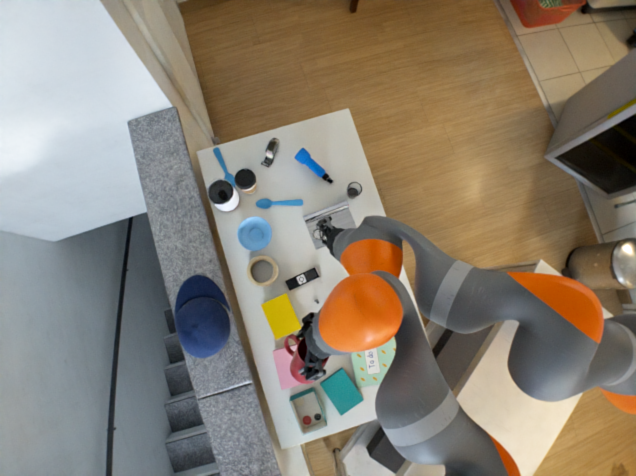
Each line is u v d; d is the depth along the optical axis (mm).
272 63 2074
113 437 1917
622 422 1833
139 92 1056
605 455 1806
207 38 2090
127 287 2856
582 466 1797
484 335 1643
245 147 1230
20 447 1341
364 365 1130
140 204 1957
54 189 1452
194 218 1132
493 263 1943
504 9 2171
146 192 1140
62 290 2012
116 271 2752
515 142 2043
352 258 793
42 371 1645
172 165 1154
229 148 1228
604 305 1924
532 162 2029
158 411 2697
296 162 1226
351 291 576
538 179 2016
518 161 2027
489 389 1130
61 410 1682
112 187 1633
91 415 1902
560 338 573
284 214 1201
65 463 1568
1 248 1612
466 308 664
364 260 769
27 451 1370
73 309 2064
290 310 1105
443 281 690
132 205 1932
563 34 2161
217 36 2093
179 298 1086
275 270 1130
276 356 1085
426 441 556
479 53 2118
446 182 1999
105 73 927
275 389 1124
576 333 565
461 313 670
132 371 2519
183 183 1146
